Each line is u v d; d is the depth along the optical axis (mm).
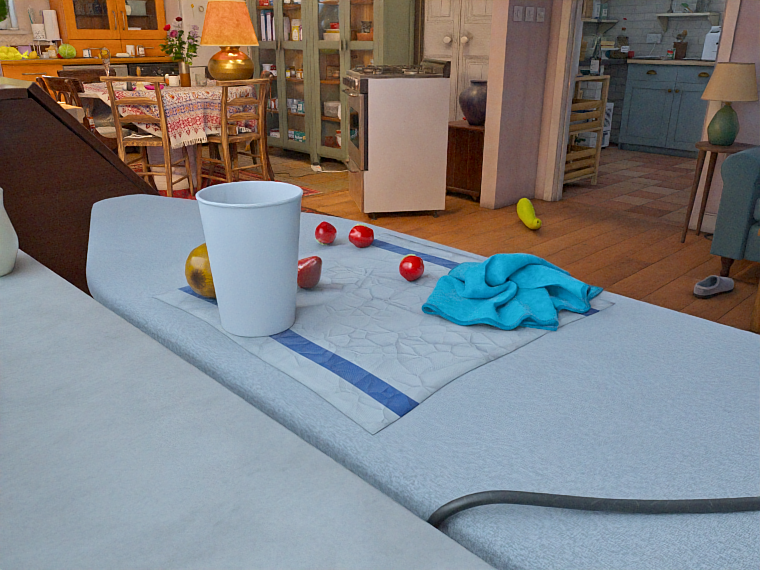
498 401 463
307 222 902
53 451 370
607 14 7103
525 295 620
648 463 396
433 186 4195
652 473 387
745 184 3014
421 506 371
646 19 6826
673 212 4451
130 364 467
